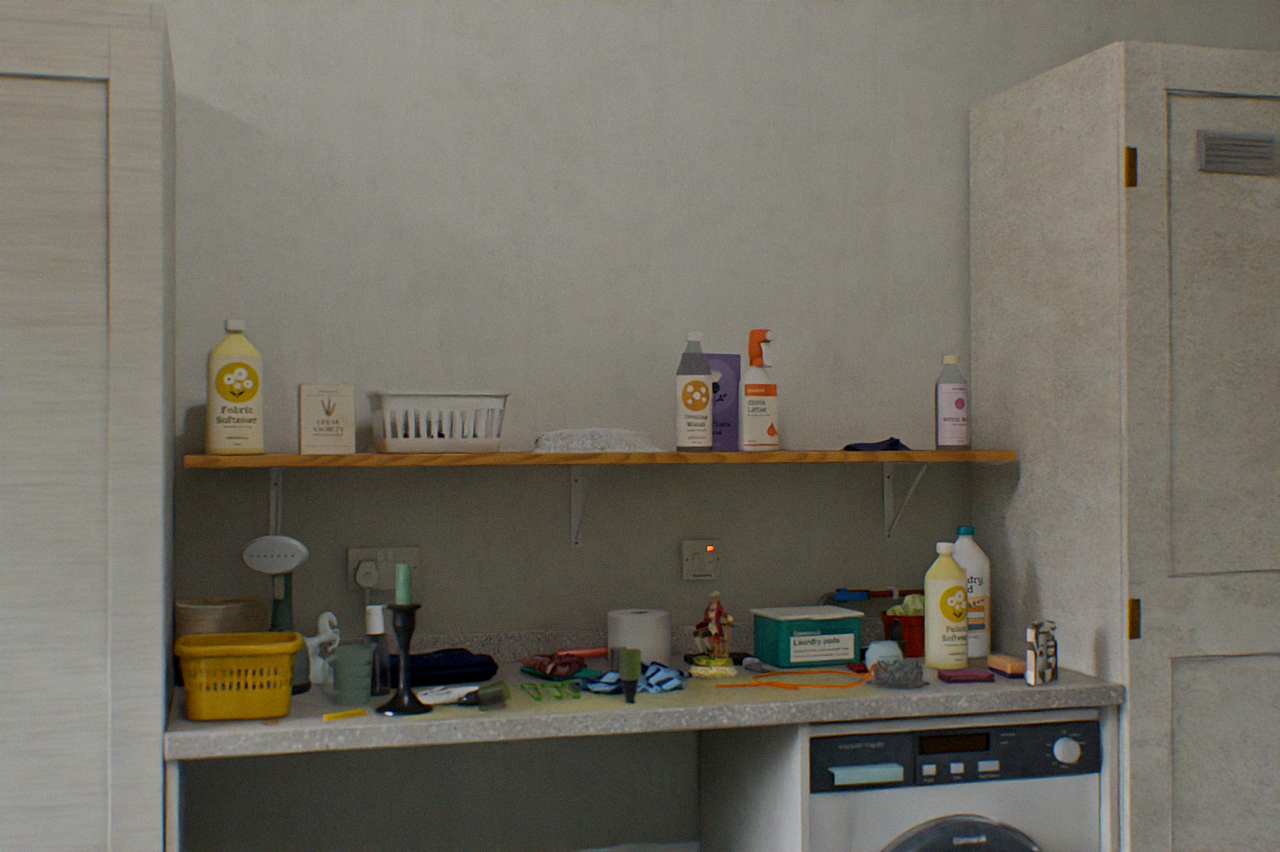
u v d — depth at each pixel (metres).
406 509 3.038
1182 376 2.821
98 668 2.320
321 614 2.991
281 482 2.967
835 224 3.298
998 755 2.757
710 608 2.878
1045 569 3.048
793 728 2.655
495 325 3.092
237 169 2.958
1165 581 2.797
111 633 2.318
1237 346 2.855
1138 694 2.779
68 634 2.308
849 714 2.624
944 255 3.368
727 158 3.232
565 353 3.131
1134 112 2.791
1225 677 2.839
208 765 2.929
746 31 3.247
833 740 2.669
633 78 3.178
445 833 3.052
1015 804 2.770
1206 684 2.827
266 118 2.974
